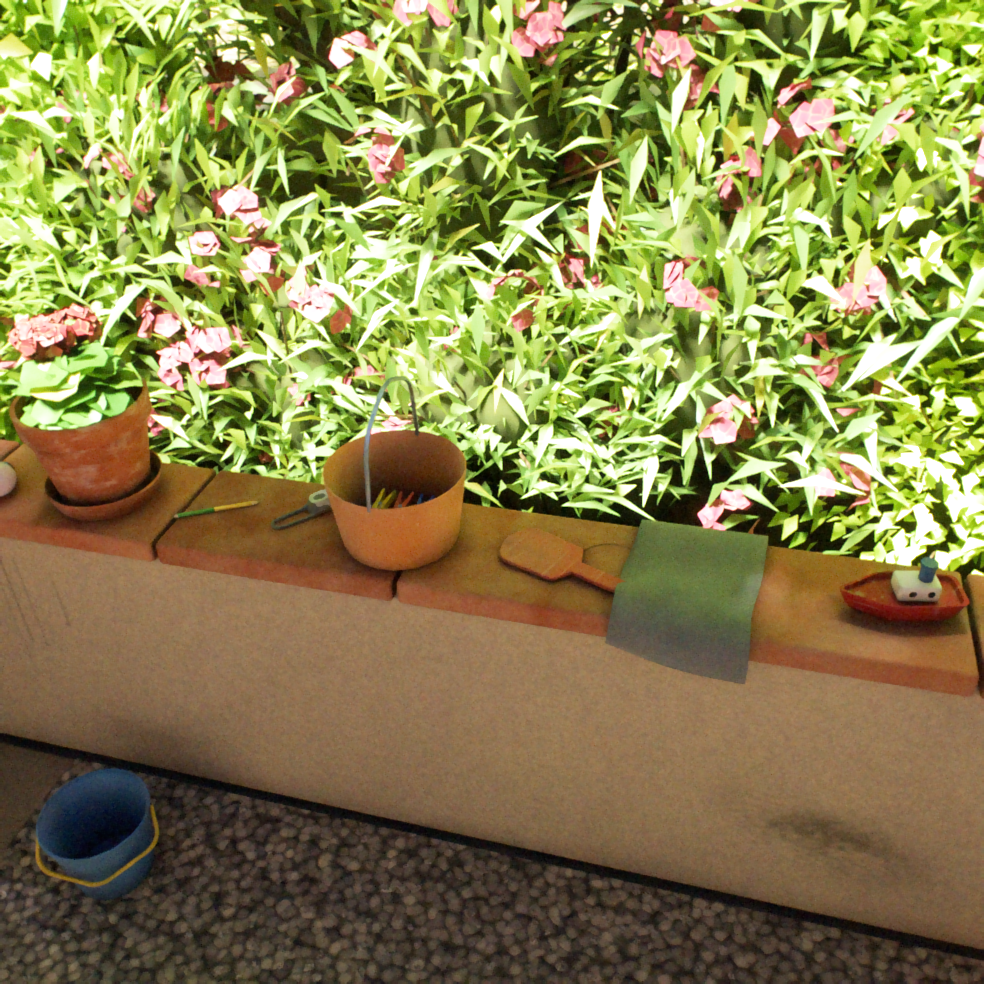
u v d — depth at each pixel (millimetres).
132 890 1388
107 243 1550
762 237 1342
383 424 1476
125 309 1552
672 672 1146
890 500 1565
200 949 1314
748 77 1261
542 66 1322
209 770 1531
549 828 1381
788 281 1326
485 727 1293
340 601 1229
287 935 1327
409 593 1166
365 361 1632
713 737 1189
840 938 1301
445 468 1245
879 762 1139
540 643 1177
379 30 1335
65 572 1344
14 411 1227
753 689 1127
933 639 1060
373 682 1302
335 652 1288
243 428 1717
